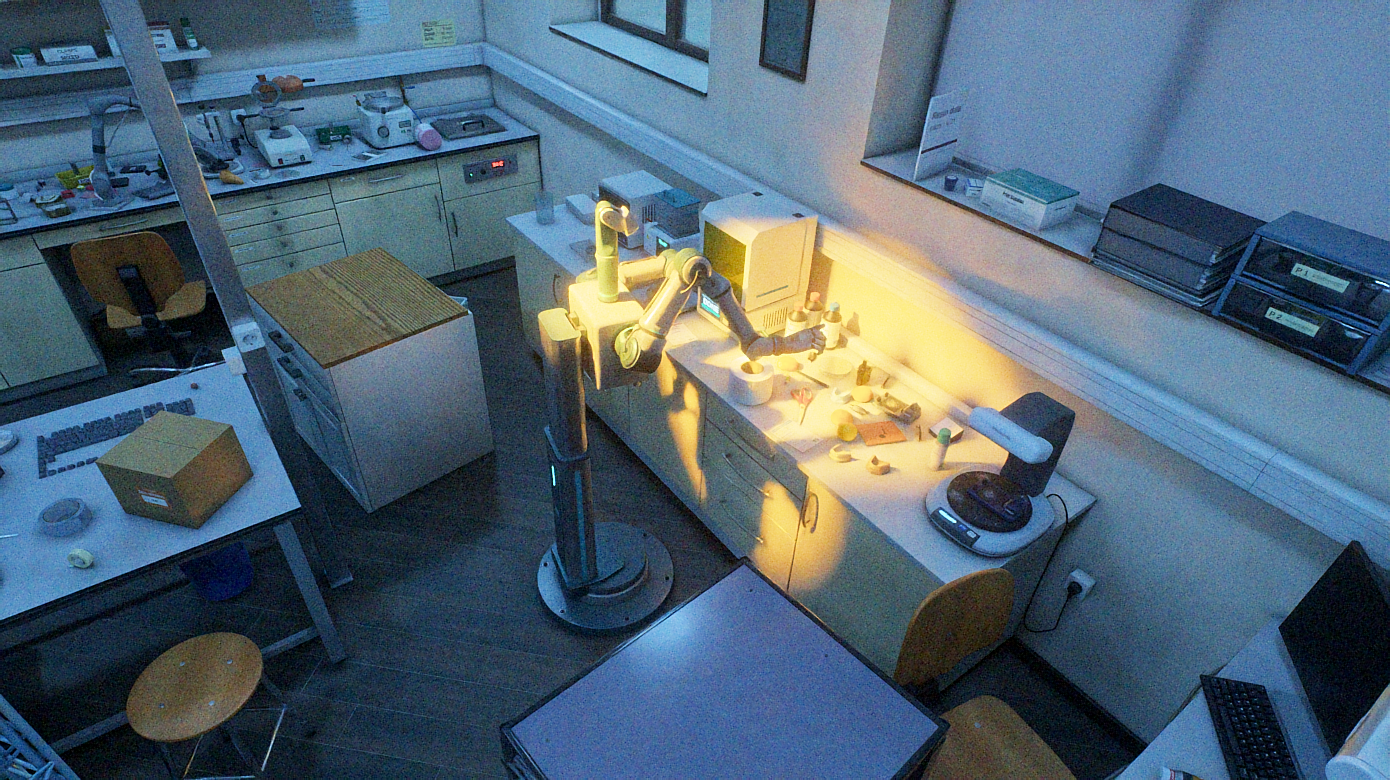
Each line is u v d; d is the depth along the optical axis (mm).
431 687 2670
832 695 1537
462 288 4859
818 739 1462
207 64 4049
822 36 2615
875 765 1426
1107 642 2509
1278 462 1848
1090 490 2365
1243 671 1883
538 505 3380
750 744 1450
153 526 2159
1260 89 1865
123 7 1751
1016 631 2826
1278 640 1959
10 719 1632
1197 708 1799
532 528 3271
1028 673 2795
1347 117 1751
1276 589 2010
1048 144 2341
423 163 4352
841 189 2785
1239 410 1934
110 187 3594
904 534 2205
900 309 2750
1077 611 2565
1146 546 2275
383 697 2634
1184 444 2017
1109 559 2394
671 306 2133
